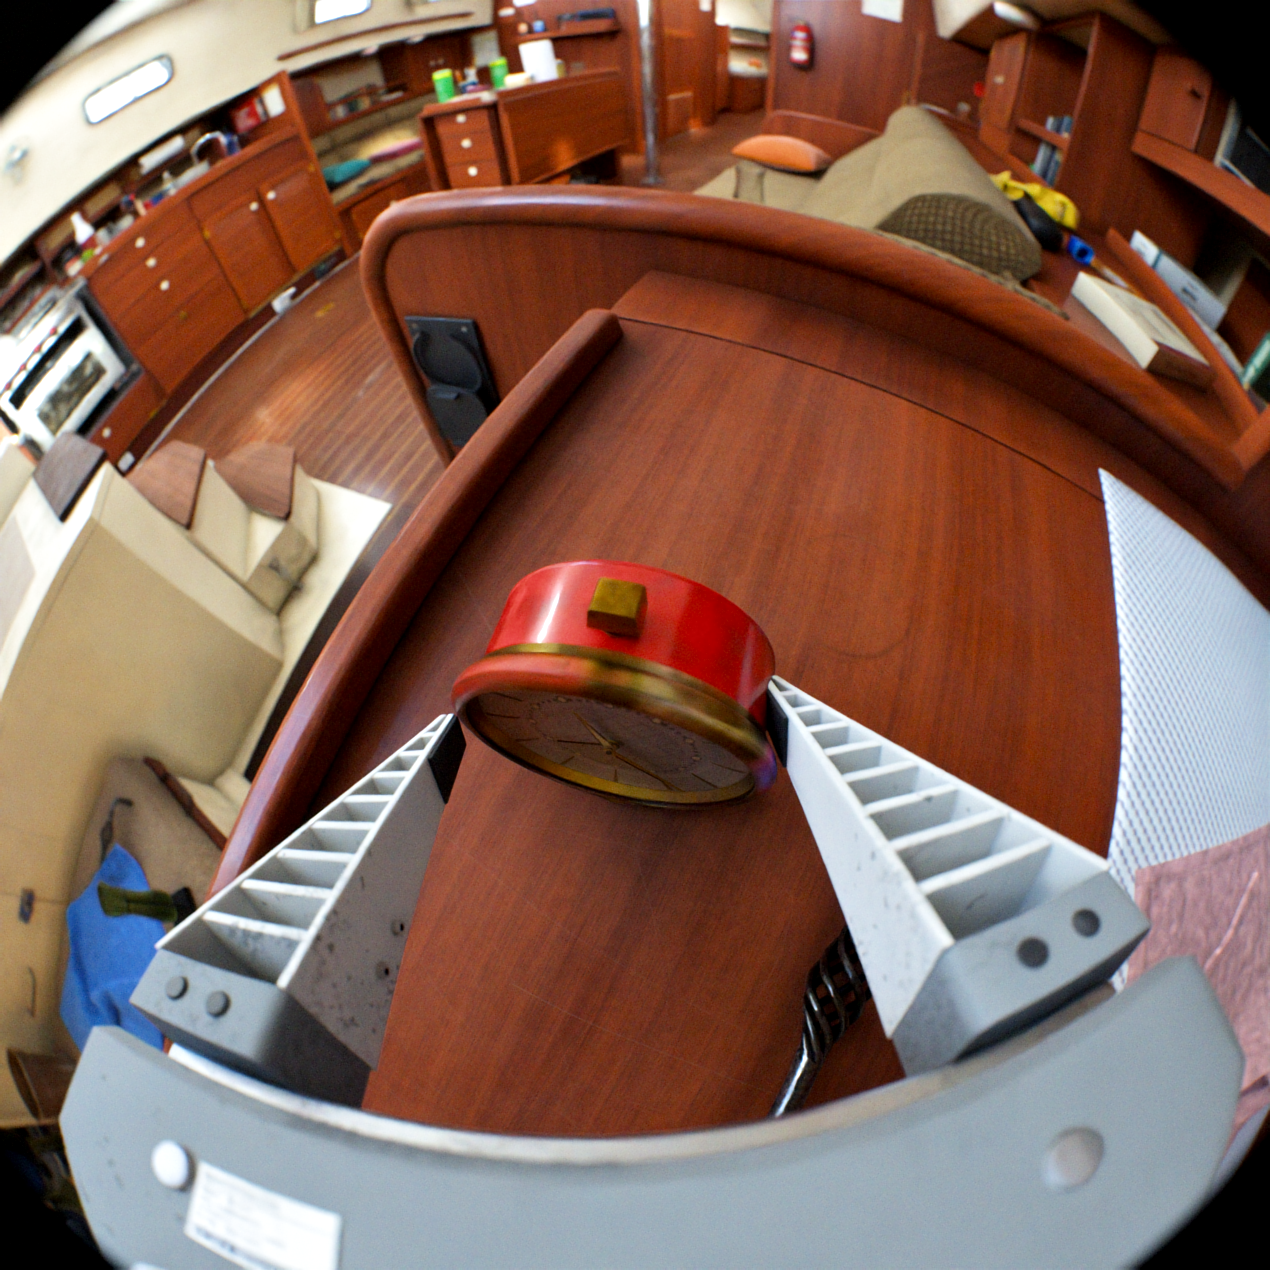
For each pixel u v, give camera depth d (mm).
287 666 997
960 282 219
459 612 207
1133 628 182
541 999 144
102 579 509
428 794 106
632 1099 126
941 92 1074
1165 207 281
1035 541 209
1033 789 160
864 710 181
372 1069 55
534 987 146
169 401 1474
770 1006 139
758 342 275
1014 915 59
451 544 208
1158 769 151
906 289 243
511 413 221
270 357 1609
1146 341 217
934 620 194
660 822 169
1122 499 218
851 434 239
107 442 1237
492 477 218
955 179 281
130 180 791
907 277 234
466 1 1255
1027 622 191
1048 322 204
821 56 1398
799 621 197
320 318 1695
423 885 162
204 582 765
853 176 860
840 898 79
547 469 236
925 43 851
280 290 1733
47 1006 318
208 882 475
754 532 215
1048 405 257
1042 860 54
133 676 612
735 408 249
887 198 329
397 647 201
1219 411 225
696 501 223
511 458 226
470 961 150
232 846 144
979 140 890
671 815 170
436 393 516
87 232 693
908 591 200
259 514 1002
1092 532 210
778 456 233
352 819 93
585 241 318
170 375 1406
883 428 241
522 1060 134
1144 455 227
